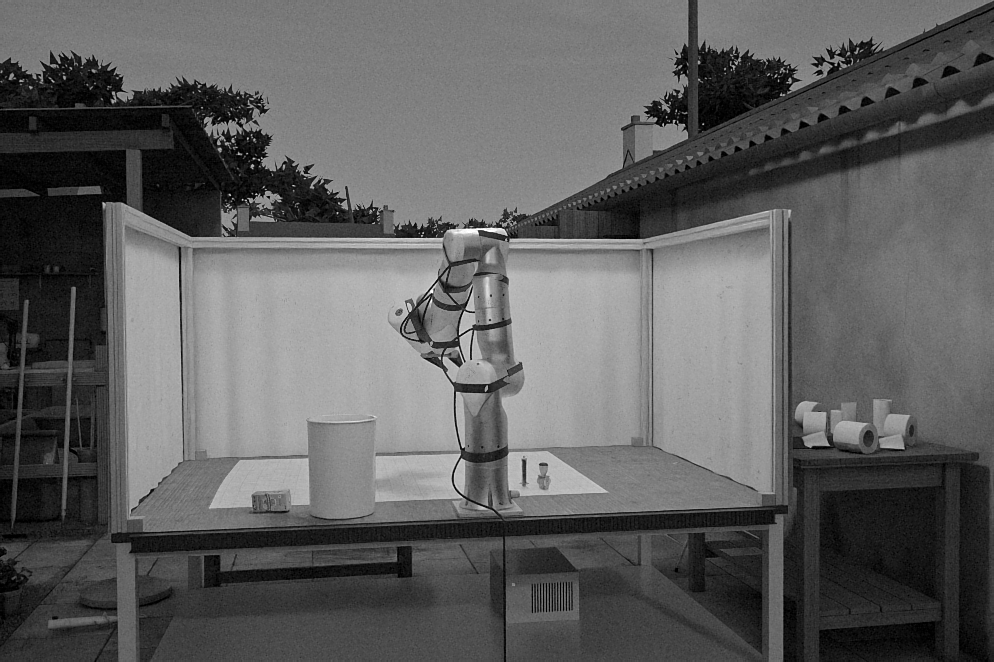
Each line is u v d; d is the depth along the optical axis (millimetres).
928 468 3614
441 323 3082
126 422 2605
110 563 5129
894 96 3705
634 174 9378
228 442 3904
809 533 3511
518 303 4074
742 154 5016
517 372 2875
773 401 2903
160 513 2834
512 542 5530
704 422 3571
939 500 3646
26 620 4181
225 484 3292
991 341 3564
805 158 4883
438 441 4037
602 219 7300
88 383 6001
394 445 4002
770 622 2903
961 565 3743
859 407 4428
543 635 3250
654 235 7033
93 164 11041
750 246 3164
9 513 6115
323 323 3946
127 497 2598
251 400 3906
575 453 3944
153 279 3283
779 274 2870
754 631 3991
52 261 13296
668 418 3944
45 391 12961
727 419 3381
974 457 3573
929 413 3927
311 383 3947
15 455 5782
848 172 4496
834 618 3557
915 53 5417
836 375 4618
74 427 6989
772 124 5226
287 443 3936
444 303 3025
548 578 3391
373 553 5302
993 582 3568
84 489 6112
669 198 6732
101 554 5319
